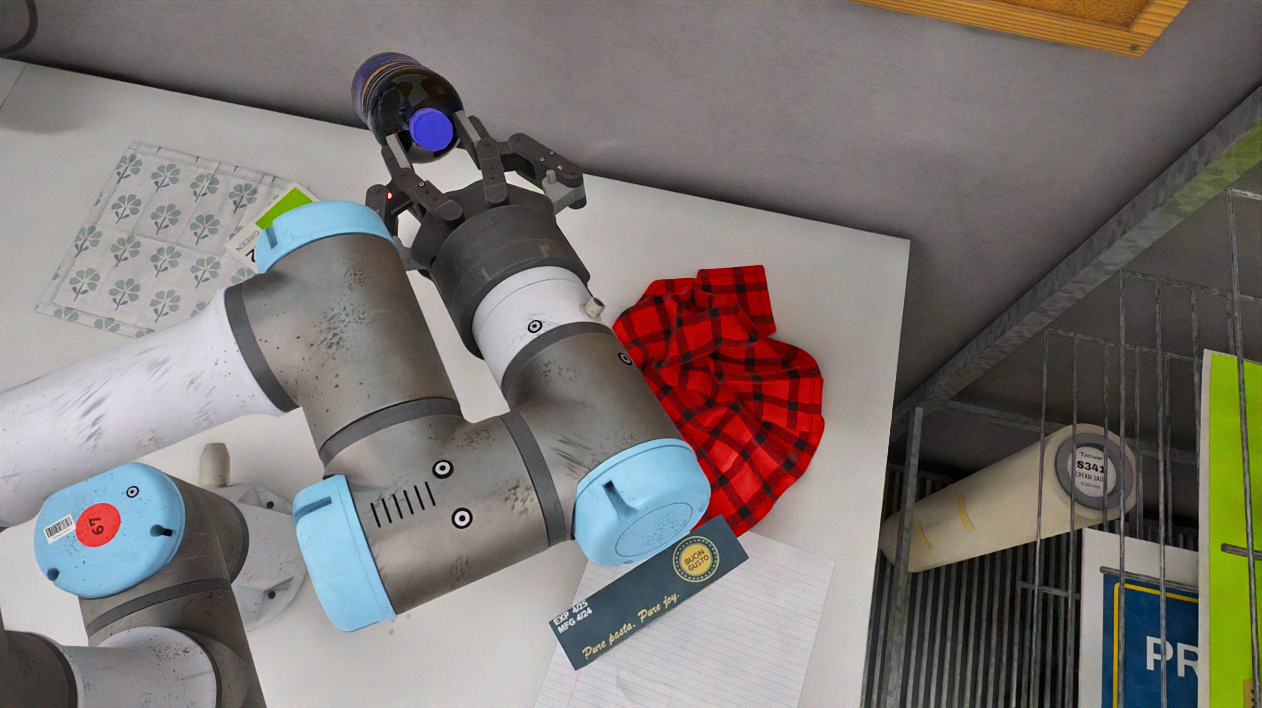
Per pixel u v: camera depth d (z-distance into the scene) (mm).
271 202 840
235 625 546
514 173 861
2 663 322
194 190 842
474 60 748
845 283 826
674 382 768
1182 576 823
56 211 830
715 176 839
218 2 749
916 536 1306
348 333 336
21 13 832
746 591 714
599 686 683
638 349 774
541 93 773
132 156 855
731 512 736
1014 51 602
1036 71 615
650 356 786
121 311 792
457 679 682
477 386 775
